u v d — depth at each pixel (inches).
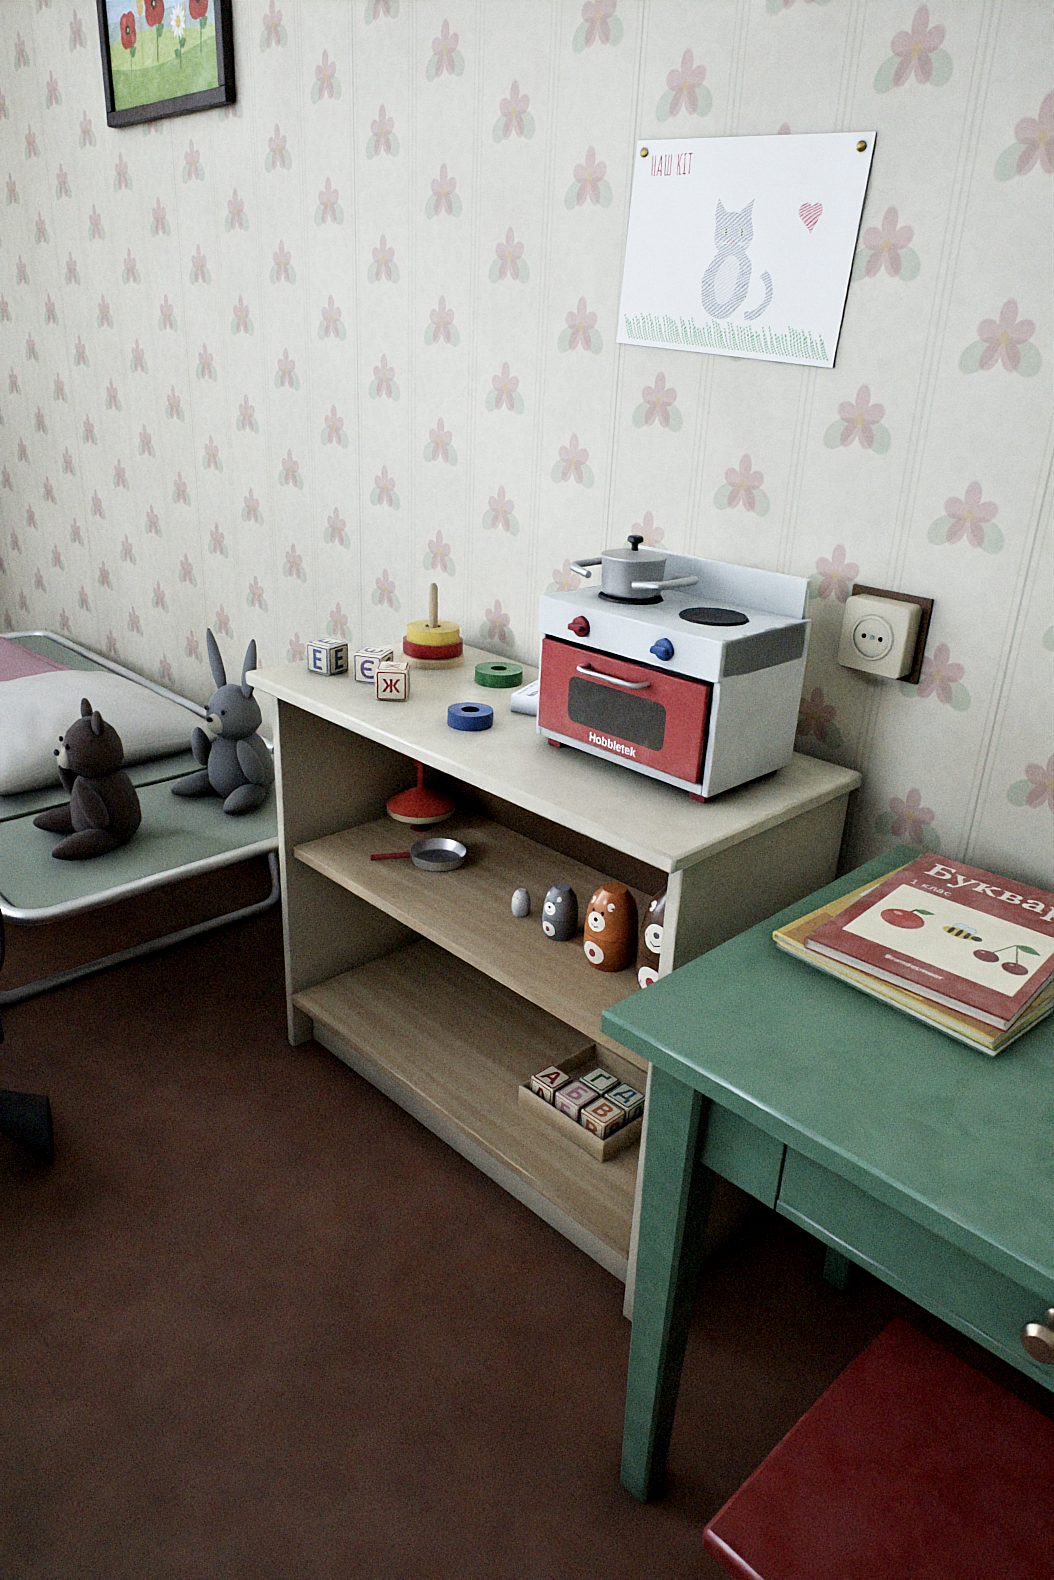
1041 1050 32.21
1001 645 41.71
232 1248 51.05
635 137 47.89
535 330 54.71
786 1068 30.89
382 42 57.52
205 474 81.34
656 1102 34.14
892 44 39.31
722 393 47.85
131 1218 52.51
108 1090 61.19
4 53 88.11
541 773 44.81
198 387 79.08
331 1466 41.44
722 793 43.61
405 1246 51.60
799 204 43.13
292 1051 65.19
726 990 34.52
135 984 71.11
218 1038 66.08
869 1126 28.71
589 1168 51.62
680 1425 43.61
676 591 47.24
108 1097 60.63
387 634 69.81
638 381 50.93
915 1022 33.30
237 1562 38.07
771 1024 32.88
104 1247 50.79
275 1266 50.17
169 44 70.59
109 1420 42.80
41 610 111.37
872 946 35.22
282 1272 49.87
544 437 56.02
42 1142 53.87
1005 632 41.48
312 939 63.98
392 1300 48.68
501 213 54.46
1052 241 37.14
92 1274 49.32
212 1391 44.15
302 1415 43.34
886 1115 29.16
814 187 42.53
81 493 97.72
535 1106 54.68
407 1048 59.73
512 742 48.12
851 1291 50.21
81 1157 56.20
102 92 78.78
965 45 37.61
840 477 44.80
